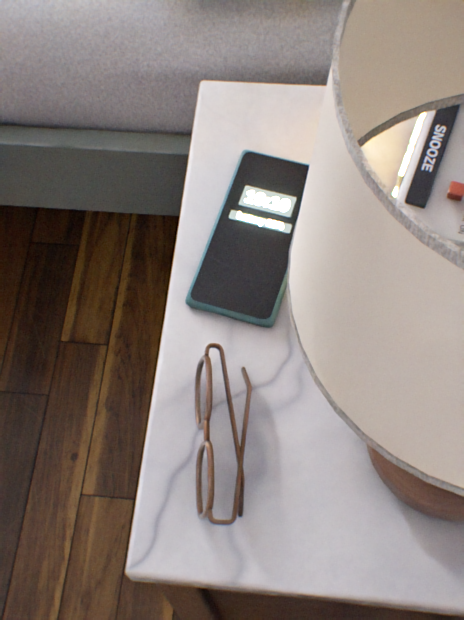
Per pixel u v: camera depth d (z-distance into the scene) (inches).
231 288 31.59
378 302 15.60
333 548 28.30
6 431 55.58
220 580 28.14
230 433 29.94
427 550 28.12
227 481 29.32
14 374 57.02
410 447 18.25
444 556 28.02
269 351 31.00
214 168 34.03
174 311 31.81
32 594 51.70
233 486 29.24
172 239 60.14
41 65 41.70
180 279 32.29
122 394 56.05
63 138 44.82
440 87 21.80
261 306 31.25
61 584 51.82
